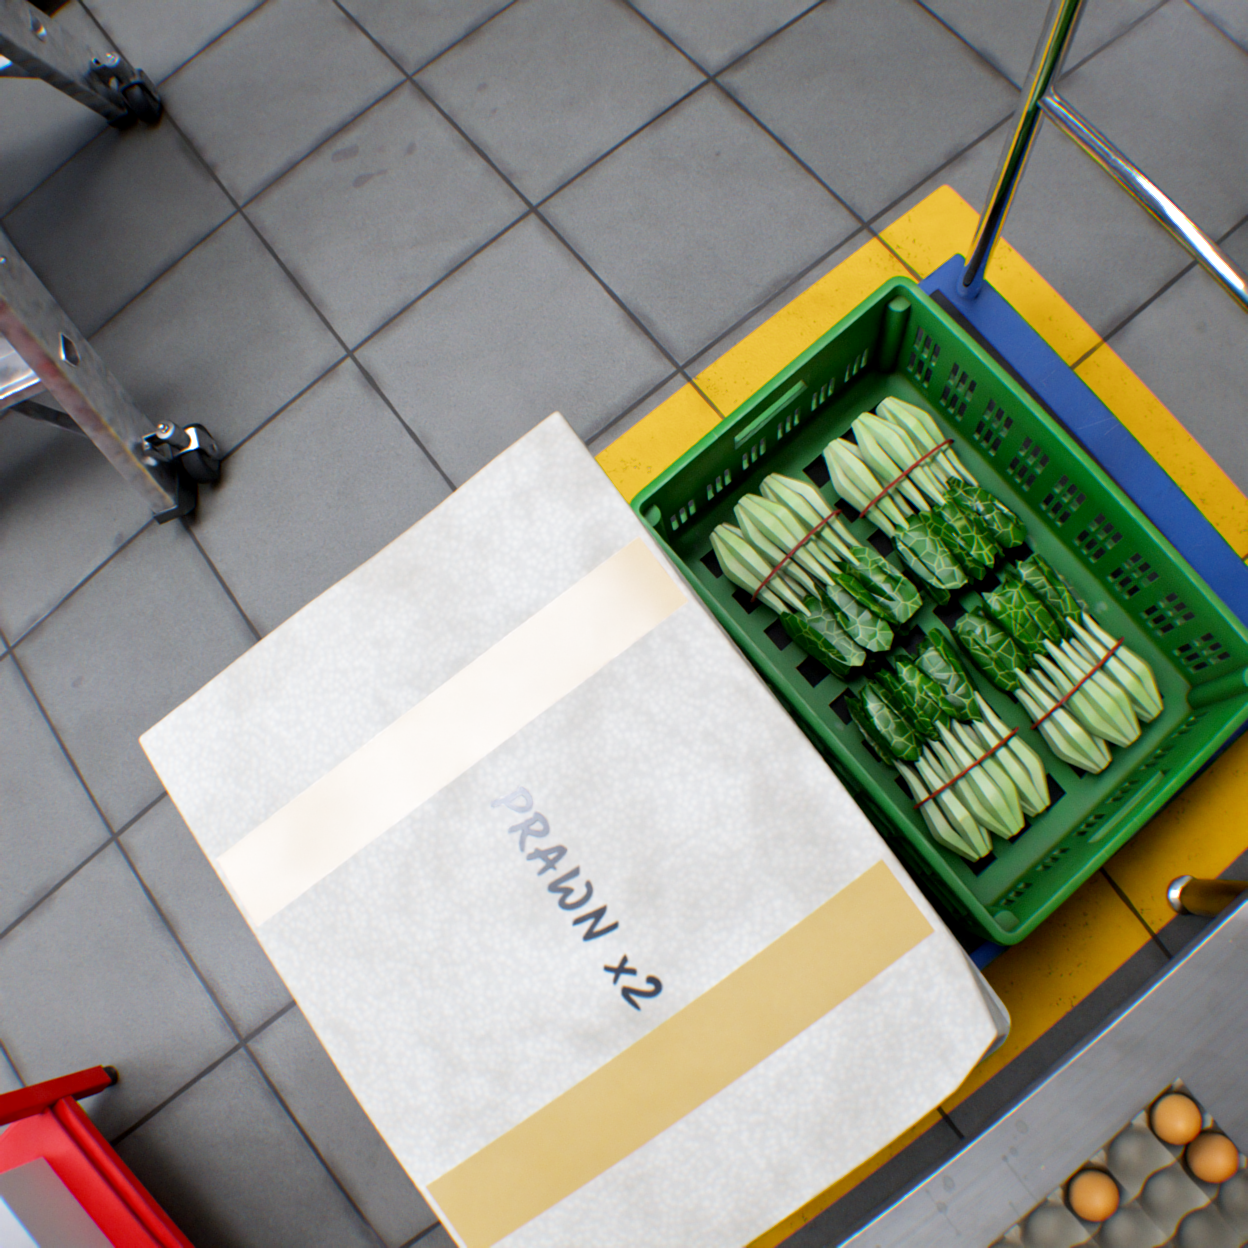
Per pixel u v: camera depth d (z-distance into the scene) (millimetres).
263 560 1351
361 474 1353
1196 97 1297
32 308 1072
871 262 1314
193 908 1281
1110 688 954
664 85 1401
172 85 1523
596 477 663
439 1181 597
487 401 1348
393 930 629
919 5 1375
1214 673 937
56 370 1103
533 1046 606
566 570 654
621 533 654
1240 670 874
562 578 654
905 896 593
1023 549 1057
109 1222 1074
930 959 585
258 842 649
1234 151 1277
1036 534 1046
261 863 647
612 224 1371
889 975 587
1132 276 1265
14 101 1569
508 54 1445
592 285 1358
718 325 1325
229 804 657
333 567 1335
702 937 605
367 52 1480
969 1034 579
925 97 1347
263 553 1352
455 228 1401
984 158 1320
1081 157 1303
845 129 1353
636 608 644
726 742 623
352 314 1398
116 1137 1241
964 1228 897
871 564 1018
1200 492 1206
